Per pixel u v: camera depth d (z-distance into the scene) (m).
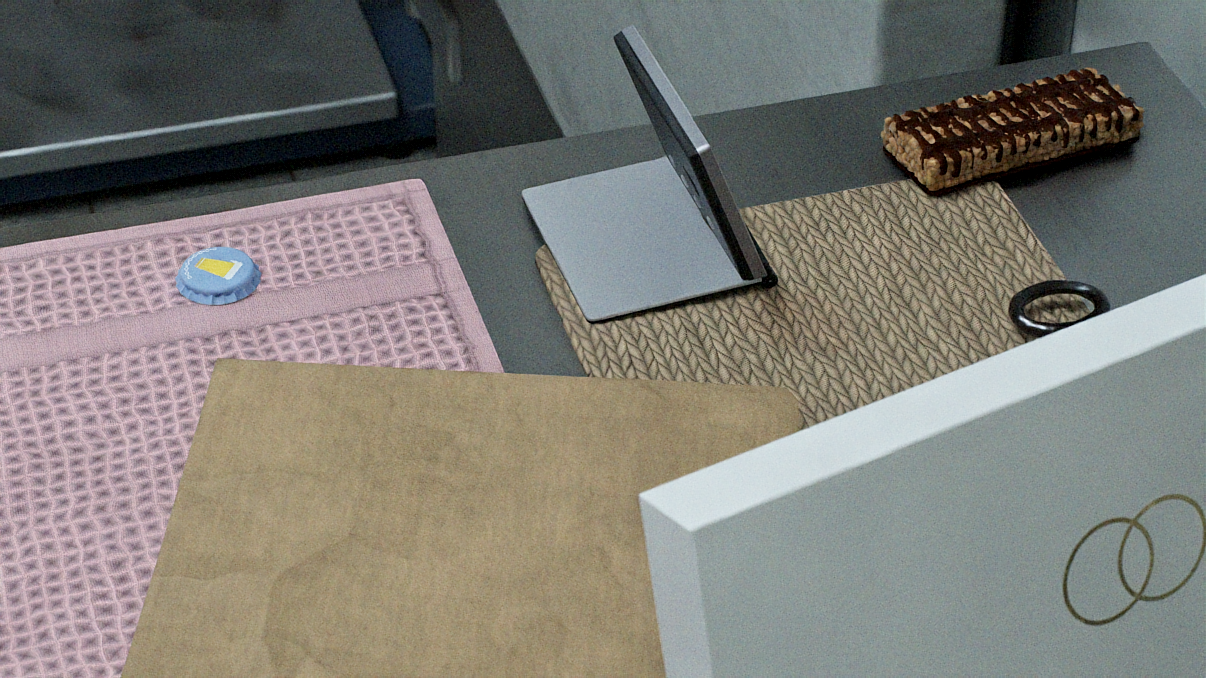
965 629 0.639
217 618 0.800
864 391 0.891
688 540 0.590
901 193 0.984
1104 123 1.002
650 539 0.610
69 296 0.927
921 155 0.980
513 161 1.002
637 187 0.977
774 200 0.984
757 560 0.600
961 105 1.010
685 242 0.949
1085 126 0.998
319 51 2.550
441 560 0.821
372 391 0.886
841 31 1.250
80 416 0.876
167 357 0.901
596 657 0.788
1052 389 0.630
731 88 1.442
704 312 0.925
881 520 0.615
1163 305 0.664
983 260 0.952
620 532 0.833
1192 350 0.650
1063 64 1.062
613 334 0.914
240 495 0.844
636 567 0.821
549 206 0.970
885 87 1.047
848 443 0.617
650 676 0.783
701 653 0.604
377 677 0.780
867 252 0.954
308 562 0.820
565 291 0.933
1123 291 0.943
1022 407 0.627
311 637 0.794
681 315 0.923
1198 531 0.670
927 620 0.632
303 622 0.799
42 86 2.493
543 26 1.865
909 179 0.992
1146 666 0.675
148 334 0.911
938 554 0.627
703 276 0.933
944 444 0.618
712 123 1.025
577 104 1.806
